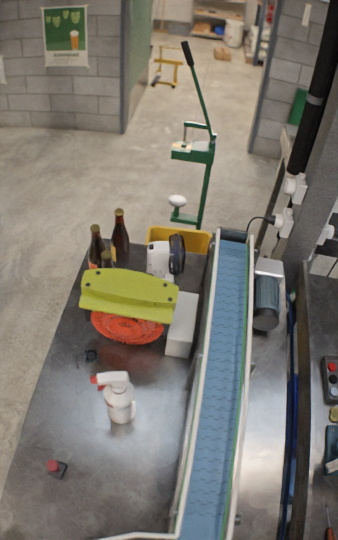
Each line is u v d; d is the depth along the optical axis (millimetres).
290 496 1154
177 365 1017
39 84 3084
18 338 1967
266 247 2527
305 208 1082
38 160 3082
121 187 2862
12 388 1772
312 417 861
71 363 1000
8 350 1913
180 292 1056
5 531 675
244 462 840
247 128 3658
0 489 1416
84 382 967
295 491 802
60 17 2539
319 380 995
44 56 2850
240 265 1094
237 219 2695
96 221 2600
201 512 650
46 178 2910
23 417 1677
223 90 4323
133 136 3389
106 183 2888
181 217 2136
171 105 3897
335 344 1076
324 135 910
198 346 916
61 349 1026
